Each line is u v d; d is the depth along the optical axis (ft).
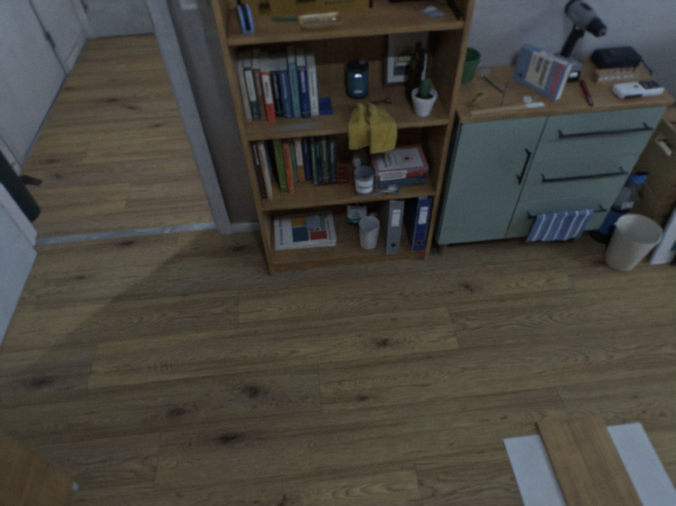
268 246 6.621
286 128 5.313
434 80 5.752
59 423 5.760
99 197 8.346
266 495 5.191
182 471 5.371
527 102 5.421
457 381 5.988
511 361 6.147
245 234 7.695
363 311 6.693
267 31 4.522
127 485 5.290
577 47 5.927
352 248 7.069
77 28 11.835
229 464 5.408
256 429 5.658
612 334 6.366
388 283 6.997
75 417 5.804
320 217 7.389
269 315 6.686
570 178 5.976
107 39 12.189
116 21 11.980
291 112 5.381
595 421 5.566
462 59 4.820
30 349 6.425
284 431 5.635
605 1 5.528
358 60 5.482
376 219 6.864
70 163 8.975
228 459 5.444
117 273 7.237
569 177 5.974
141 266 7.315
